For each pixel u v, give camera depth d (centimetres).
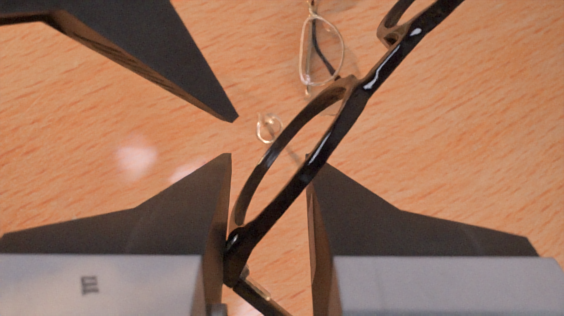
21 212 29.0
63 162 29.9
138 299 6.9
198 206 9.8
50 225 8.8
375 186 33.0
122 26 8.3
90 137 30.5
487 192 34.2
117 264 7.5
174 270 7.5
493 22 37.0
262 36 33.7
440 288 7.2
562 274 7.5
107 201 29.9
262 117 32.6
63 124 30.4
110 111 31.0
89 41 9.3
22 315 6.7
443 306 6.9
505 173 34.8
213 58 32.8
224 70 32.8
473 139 34.9
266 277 30.6
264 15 34.0
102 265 7.5
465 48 36.2
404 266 7.6
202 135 31.7
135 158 30.7
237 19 33.6
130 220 9.1
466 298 7.1
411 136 34.1
